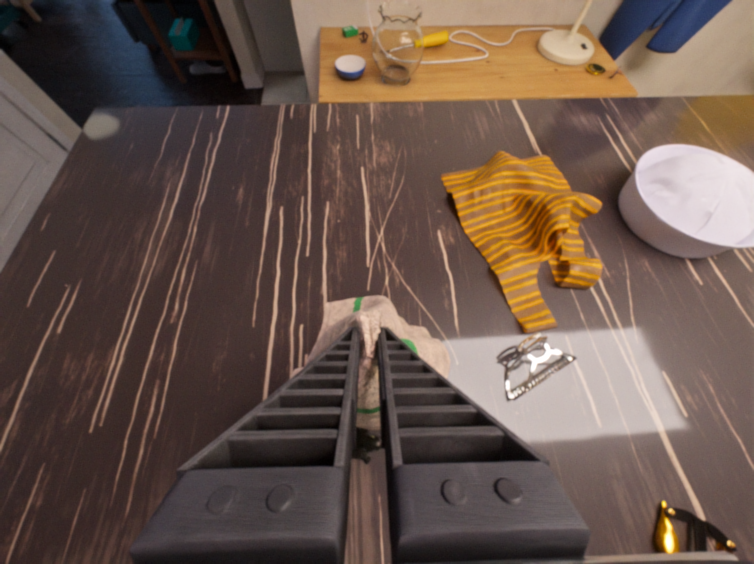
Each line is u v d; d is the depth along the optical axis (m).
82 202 0.499
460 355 0.399
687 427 0.366
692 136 0.618
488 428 0.067
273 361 0.389
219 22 1.910
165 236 0.473
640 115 0.646
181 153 0.558
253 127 0.596
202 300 0.425
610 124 0.629
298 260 0.459
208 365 0.385
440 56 0.852
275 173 0.541
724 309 0.440
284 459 0.066
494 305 0.433
